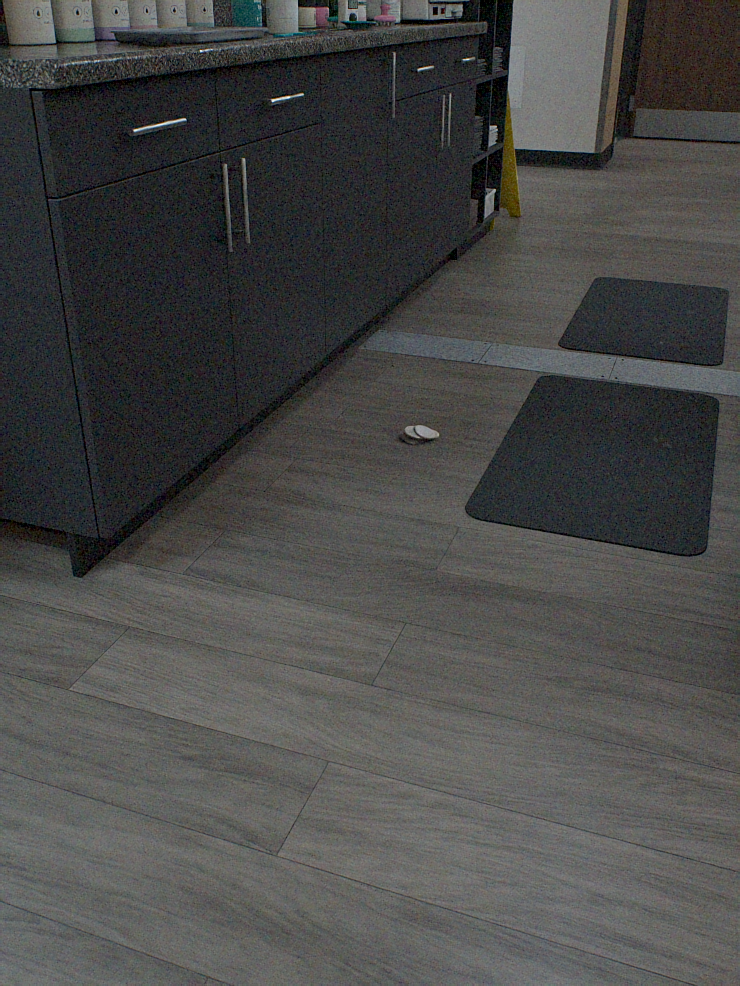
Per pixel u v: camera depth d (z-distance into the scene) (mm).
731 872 1178
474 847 1213
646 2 6937
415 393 2600
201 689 1489
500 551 1861
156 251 1697
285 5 2198
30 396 1613
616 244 4174
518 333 3066
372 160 2656
